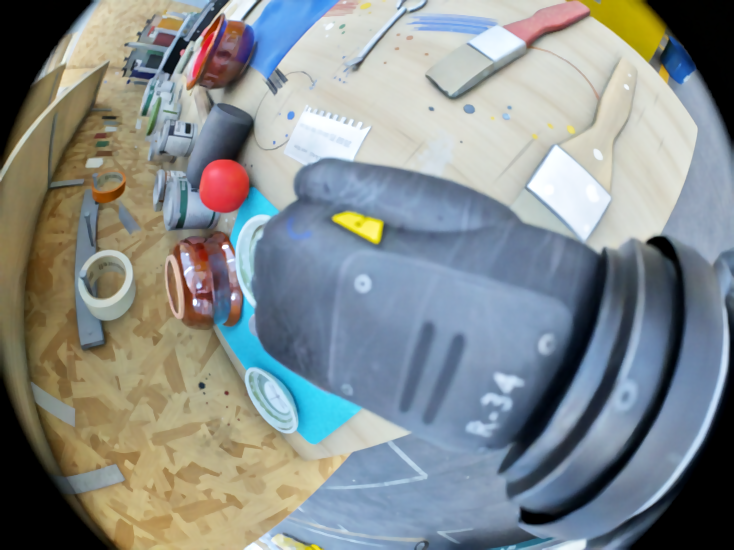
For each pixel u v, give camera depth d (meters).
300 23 0.188
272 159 0.225
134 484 0.083
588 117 0.088
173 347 0.276
